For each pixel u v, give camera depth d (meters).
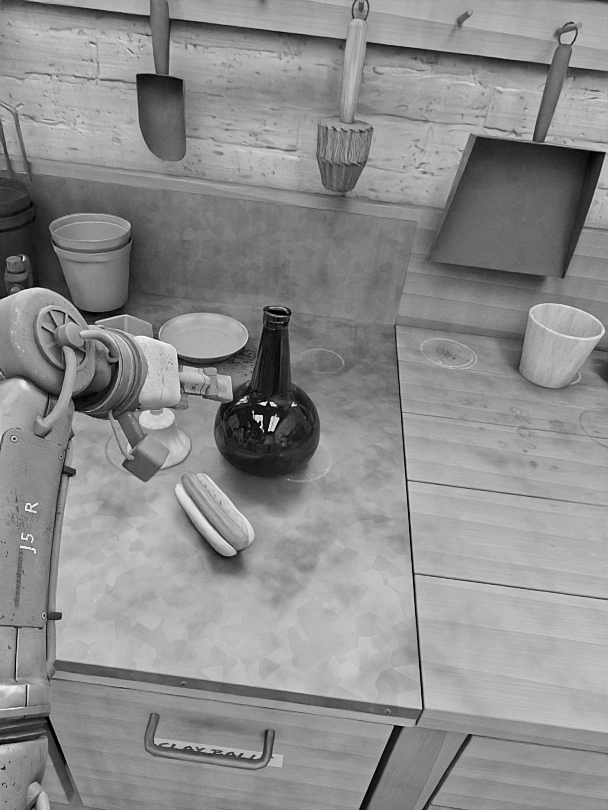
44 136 0.966
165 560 0.618
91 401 0.401
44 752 0.271
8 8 0.859
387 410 0.872
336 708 0.531
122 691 0.610
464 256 0.955
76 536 0.632
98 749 0.710
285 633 0.564
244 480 0.725
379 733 0.616
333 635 0.567
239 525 0.631
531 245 0.937
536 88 0.861
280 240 1.009
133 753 0.708
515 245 0.939
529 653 0.572
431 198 0.971
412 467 0.775
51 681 0.611
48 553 0.313
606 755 0.602
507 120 0.890
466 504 0.729
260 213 0.983
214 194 0.972
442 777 0.686
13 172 0.978
